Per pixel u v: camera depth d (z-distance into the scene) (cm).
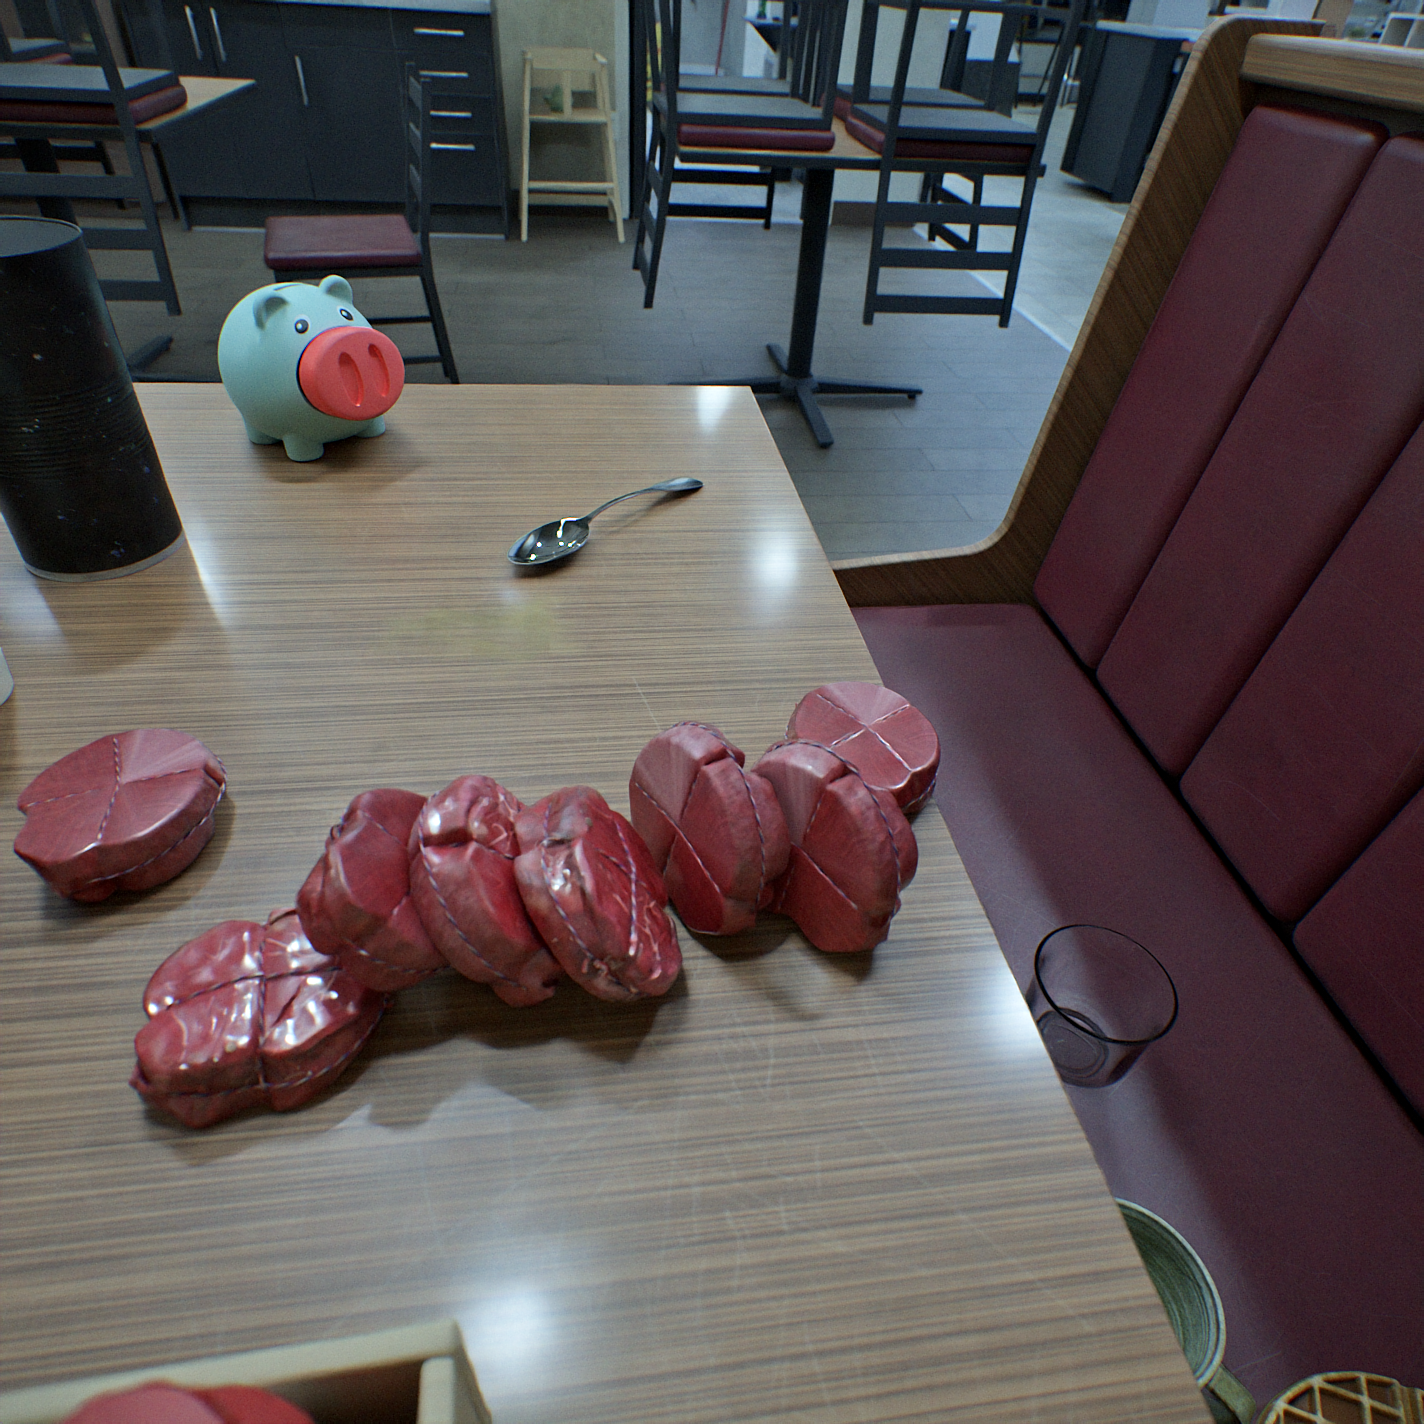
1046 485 109.9
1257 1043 70.1
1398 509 67.8
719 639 60.0
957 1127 35.4
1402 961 65.7
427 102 219.9
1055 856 83.9
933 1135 35.1
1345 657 71.5
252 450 77.8
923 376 321.3
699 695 55.3
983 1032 38.7
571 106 452.0
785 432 276.2
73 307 53.4
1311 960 73.3
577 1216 32.2
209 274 368.5
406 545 67.1
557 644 58.4
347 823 36.6
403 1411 23.9
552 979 36.5
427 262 240.9
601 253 427.7
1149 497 94.9
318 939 34.0
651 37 230.5
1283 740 76.9
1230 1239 58.9
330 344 70.0
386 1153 33.5
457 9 375.5
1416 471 66.6
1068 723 99.1
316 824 45.7
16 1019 36.8
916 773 46.3
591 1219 32.2
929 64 460.7
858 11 443.0
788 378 292.3
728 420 88.6
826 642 60.4
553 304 362.6
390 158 408.5
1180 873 83.1
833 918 40.0
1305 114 78.7
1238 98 86.0
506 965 35.1
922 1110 35.9
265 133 396.6
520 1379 28.5
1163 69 552.3
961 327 368.6
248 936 36.8
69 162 410.2
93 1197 31.8
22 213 423.7
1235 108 86.5
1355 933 69.5
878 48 453.6
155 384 87.7
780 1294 30.7
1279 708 77.4
